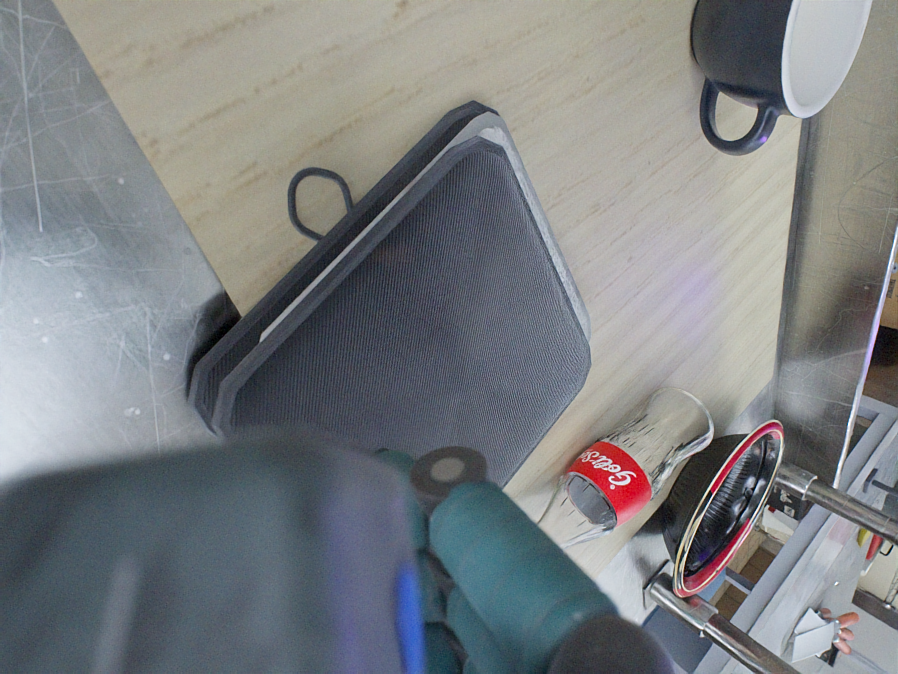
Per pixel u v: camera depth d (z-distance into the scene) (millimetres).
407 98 228
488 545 106
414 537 123
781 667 525
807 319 573
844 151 461
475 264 244
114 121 171
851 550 2082
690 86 346
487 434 291
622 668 82
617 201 339
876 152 445
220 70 183
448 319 245
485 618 102
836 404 604
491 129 238
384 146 229
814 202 502
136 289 191
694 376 494
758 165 436
